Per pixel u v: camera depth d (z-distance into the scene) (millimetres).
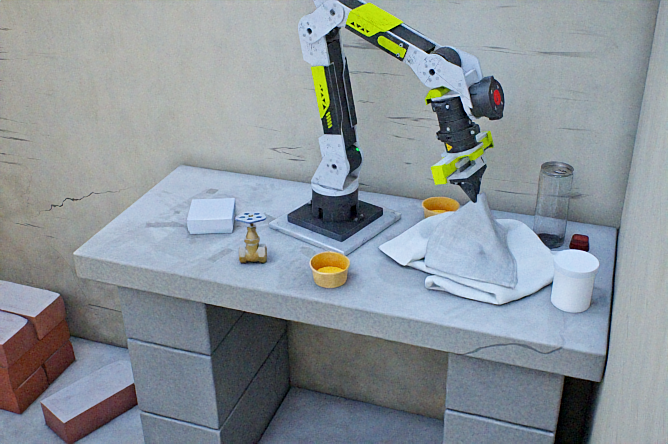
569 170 1490
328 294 1413
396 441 1948
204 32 1724
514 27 1498
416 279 1451
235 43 1711
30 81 1947
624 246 1289
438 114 1380
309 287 1433
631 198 1304
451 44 1554
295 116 1744
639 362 712
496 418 1439
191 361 1637
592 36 1459
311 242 1562
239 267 1495
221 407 1702
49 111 1971
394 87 1635
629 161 1542
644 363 666
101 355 2259
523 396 1396
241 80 1748
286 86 1717
